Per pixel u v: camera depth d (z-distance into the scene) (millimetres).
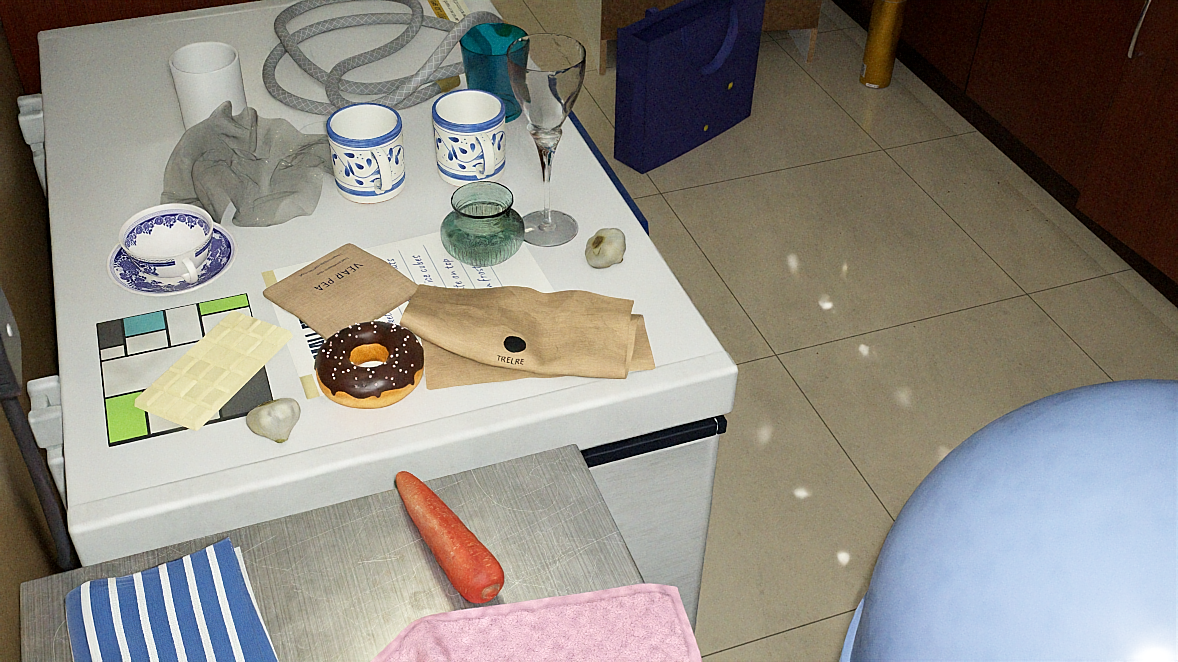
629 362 1208
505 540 1031
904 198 2915
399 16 1734
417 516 1016
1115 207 2643
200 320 1247
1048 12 2766
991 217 2862
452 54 1682
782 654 1949
